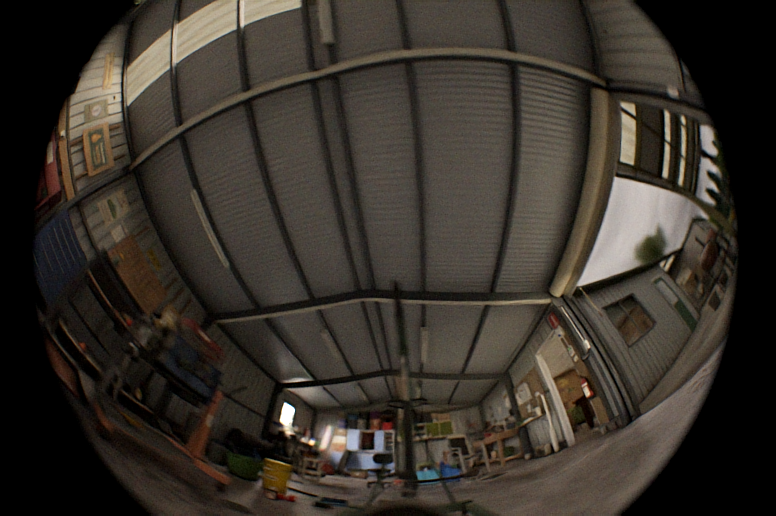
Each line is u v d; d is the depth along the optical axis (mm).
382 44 1419
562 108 1327
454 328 3526
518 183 1966
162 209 1888
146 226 1736
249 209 2302
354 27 1317
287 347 3745
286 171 2180
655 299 1847
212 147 1768
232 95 1522
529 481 814
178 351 848
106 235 985
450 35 1232
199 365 978
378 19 1231
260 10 962
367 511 243
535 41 988
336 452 4481
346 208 2586
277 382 4549
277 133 1928
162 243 2053
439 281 2963
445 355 4147
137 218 1550
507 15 864
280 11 1059
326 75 1515
